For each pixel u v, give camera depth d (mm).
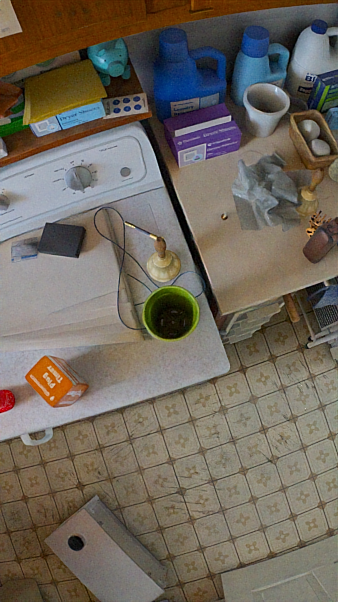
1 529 1554
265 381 1703
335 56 871
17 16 349
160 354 842
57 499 1592
